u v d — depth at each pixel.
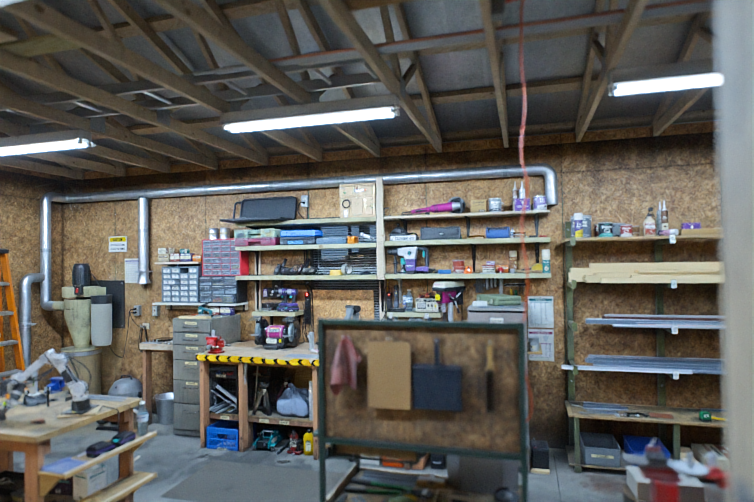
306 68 2.902
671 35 3.392
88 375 5.518
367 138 4.535
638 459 1.844
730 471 0.779
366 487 2.671
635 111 4.211
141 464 4.207
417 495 2.549
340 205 4.712
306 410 4.416
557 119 4.401
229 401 4.880
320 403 2.391
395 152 4.883
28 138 3.908
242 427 4.449
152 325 5.661
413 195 4.828
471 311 4.240
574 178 4.419
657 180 4.234
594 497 3.515
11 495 3.167
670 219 4.203
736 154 0.731
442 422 2.251
